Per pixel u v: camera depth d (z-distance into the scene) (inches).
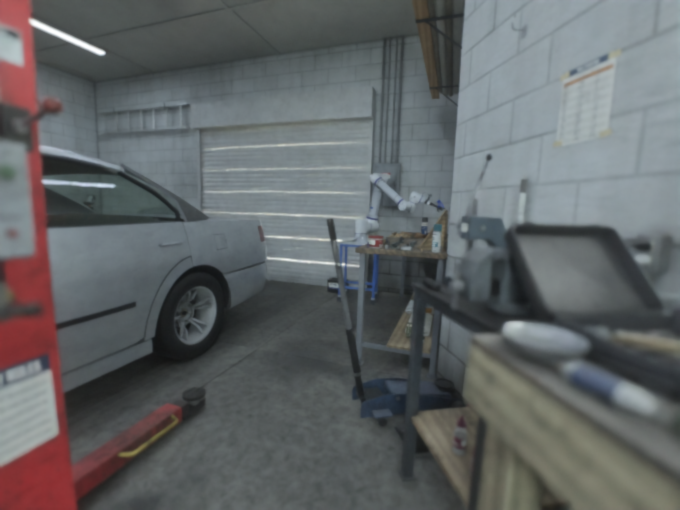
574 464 18.85
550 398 20.66
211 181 214.58
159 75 219.97
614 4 41.93
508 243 35.25
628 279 34.53
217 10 147.98
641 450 15.29
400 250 89.31
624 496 16.00
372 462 59.22
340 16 150.83
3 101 29.06
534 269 33.96
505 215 63.02
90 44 179.47
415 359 52.52
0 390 30.44
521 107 58.81
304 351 105.04
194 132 216.16
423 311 51.54
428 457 60.81
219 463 57.71
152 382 83.36
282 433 66.19
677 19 35.02
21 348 31.86
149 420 61.02
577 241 36.86
